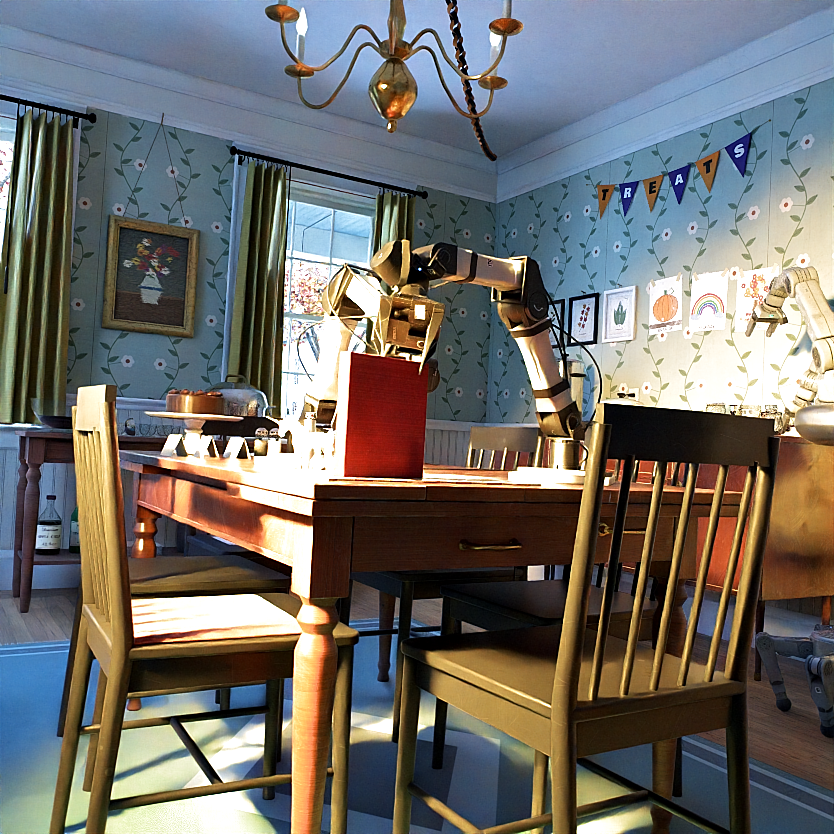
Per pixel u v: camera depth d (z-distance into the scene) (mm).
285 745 2187
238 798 1854
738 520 1304
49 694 2500
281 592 2079
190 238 4506
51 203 4027
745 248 3840
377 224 5059
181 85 4479
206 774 1483
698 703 1300
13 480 4077
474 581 2389
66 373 4106
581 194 4846
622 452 1146
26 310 3996
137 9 3806
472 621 2006
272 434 2281
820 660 2455
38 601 3831
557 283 4982
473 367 5481
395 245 1523
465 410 5447
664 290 4247
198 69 4402
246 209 4556
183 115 4511
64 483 4196
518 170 5391
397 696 2254
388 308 1460
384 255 1514
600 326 4638
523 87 4412
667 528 1728
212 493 1794
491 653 1436
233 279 4632
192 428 2431
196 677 1404
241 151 4564
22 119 4059
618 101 4524
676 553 1238
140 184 4395
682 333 4129
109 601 1457
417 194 5142
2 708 2356
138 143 4390
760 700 2852
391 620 2819
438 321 1468
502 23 1971
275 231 4654
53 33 4083
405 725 1475
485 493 1377
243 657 1444
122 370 4345
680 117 4230
